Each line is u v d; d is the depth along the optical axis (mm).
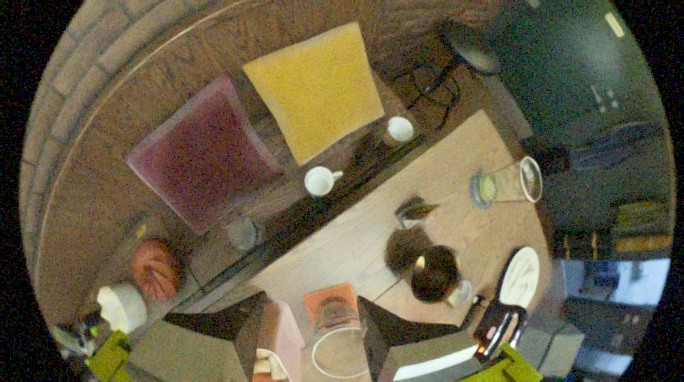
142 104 273
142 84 236
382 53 894
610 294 867
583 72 544
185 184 437
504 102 1419
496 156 465
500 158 467
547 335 694
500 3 701
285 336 255
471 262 410
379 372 68
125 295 396
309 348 328
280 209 643
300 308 338
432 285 331
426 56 1198
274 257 1037
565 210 1285
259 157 547
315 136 606
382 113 733
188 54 276
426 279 356
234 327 65
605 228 809
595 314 898
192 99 378
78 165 176
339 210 1129
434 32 889
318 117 569
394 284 375
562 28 472
